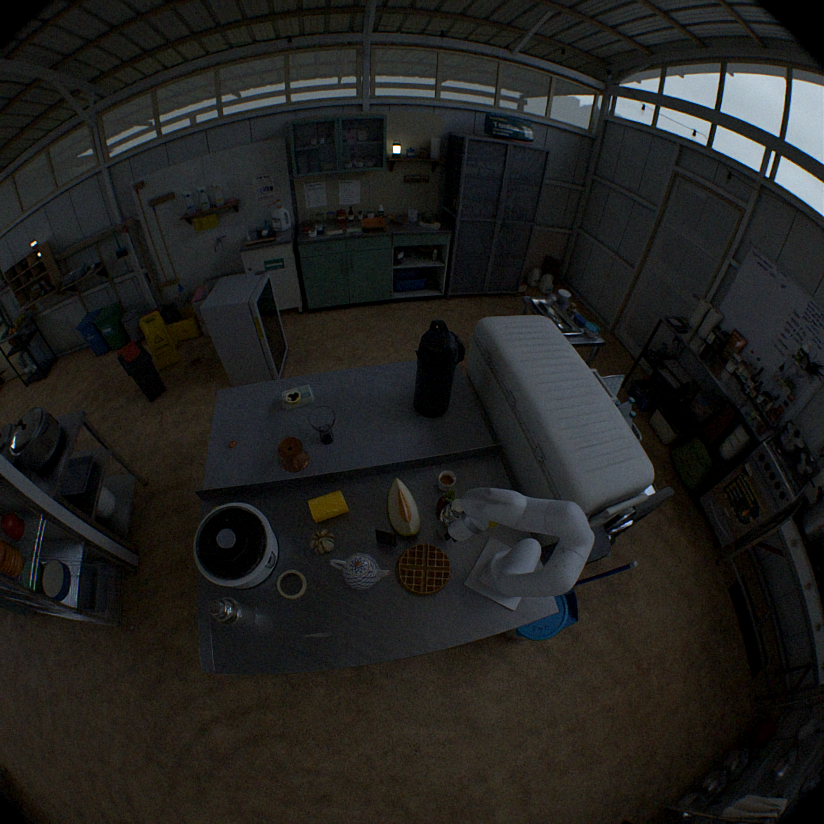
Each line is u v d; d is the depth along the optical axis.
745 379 1.756
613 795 0.842
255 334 2.362
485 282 3.573
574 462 0.992
